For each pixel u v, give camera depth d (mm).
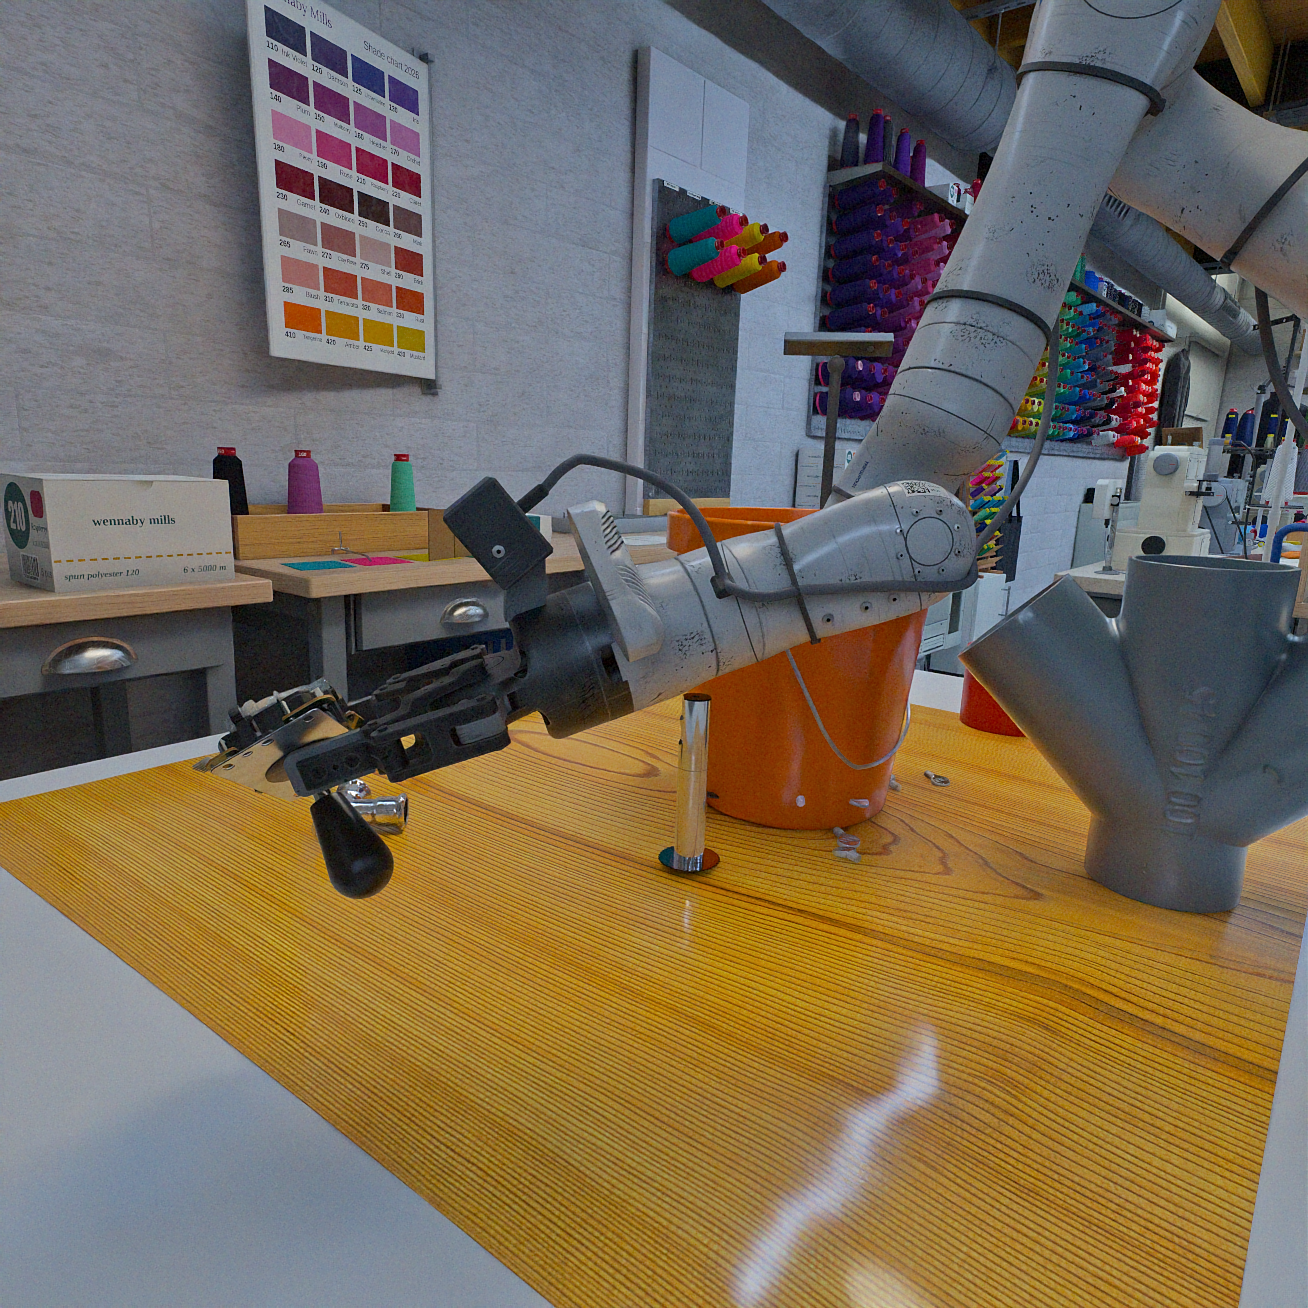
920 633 817
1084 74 481
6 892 669
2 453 1416
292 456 1773
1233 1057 530
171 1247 383
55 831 769
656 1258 382
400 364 1866
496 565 439
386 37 1794
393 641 1453
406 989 561
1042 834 835
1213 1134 468
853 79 3129
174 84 1522
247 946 603
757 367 2959
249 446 1705
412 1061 496
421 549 1708
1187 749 676
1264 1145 463
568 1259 380
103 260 1480
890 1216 408
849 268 3099
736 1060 506
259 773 441
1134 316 5707
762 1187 420
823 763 795
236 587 1218
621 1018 539
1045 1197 423
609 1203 408
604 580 424
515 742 1041
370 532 1621
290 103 1568
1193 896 696
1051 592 717
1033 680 718
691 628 464
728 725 812
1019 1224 407
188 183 1559
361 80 1696
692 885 708
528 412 2222
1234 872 698
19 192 1385
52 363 1447
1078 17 485
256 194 1647
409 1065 493
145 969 575
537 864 735
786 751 793
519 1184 417
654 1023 535
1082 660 705
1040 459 5398
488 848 761
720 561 468
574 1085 481
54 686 1097
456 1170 424
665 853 749
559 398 2296
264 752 424
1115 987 594
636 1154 436
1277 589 649
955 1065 510
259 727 436
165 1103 463
